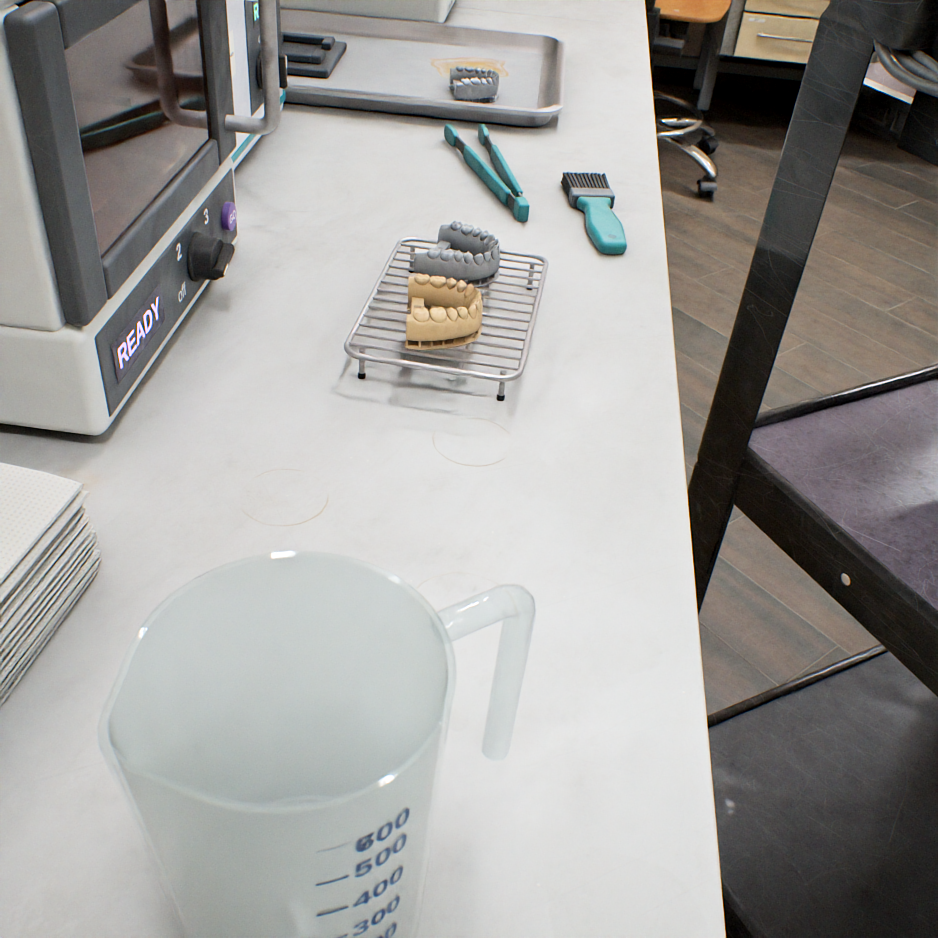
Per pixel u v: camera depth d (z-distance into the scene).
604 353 0.674
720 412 0.842
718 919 0.367
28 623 0.424
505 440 0.590
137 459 0.554
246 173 0.870
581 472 0.571
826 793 1.143
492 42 1.203
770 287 0.754
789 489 0.800
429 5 1.215
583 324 0.703
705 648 1.564
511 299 0.676
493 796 0.402
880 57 0.596
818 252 2.722
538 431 0.599
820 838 1.097
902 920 1.028
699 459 0.883
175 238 0.616
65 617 0.460
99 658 0.443
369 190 0.859
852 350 2.319
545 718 0.434
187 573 0.488
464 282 0.688
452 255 0.672
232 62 0.797
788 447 0.859
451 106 0.984
